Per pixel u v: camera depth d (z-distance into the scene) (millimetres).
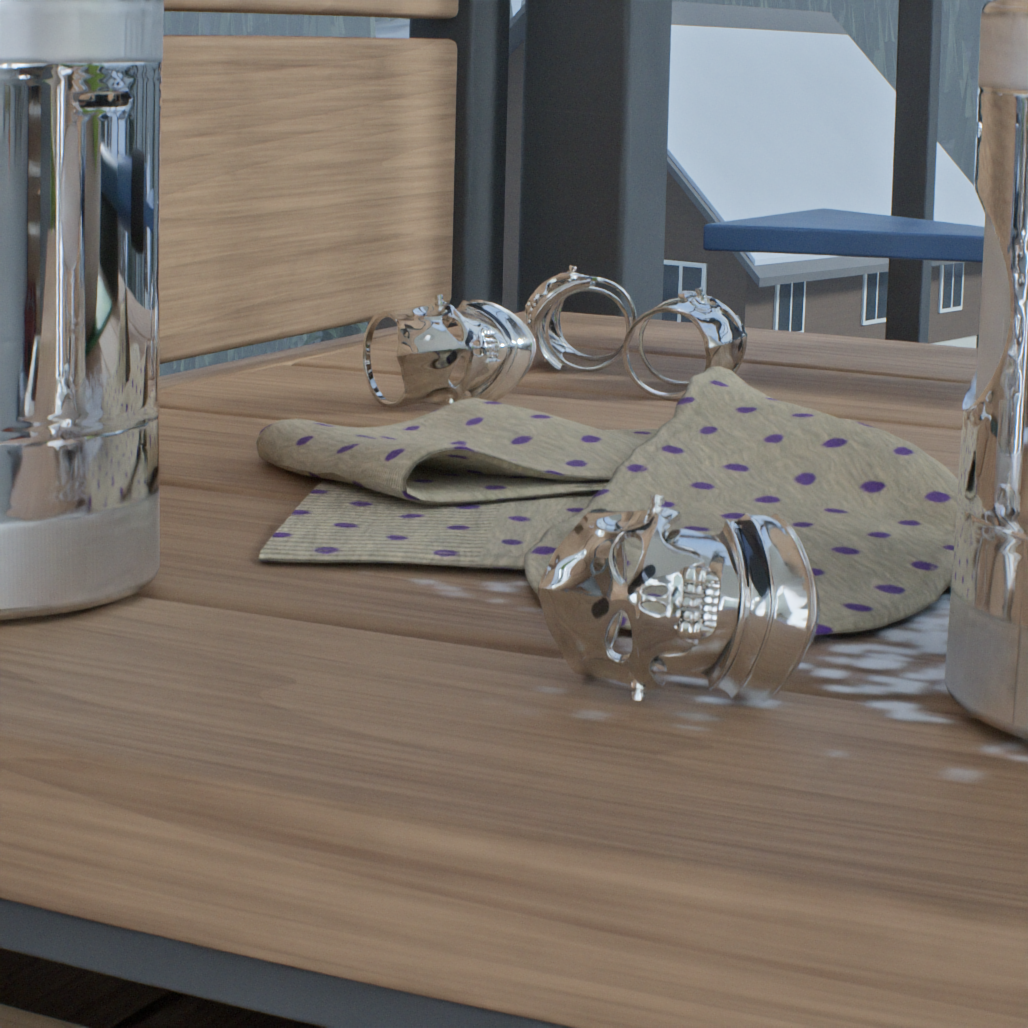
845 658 330
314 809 266
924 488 415
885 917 237
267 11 650
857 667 328
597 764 281
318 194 685
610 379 599
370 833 262
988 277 292
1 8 317
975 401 293
